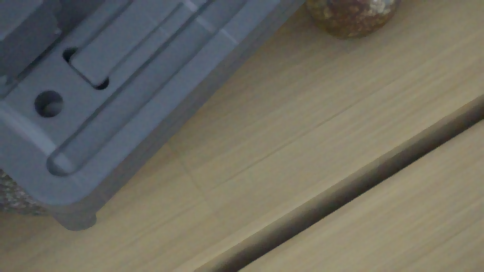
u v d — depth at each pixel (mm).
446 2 235
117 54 107
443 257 203
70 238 214
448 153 215
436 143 228
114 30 108
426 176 212
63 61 107
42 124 105
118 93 108
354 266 204
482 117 232
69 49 108
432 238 205
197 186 217
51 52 107
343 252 206
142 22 108
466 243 204
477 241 204
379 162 218
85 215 111
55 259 212
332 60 230
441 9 234
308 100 225
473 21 232
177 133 225
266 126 223
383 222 208
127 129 105
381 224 208
